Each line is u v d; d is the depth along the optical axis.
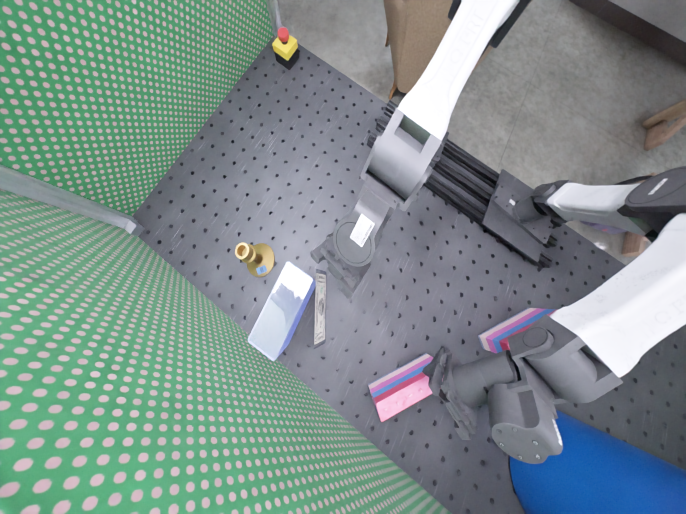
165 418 0.227
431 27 1.066
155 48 0.481
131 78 0.467
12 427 0.150
